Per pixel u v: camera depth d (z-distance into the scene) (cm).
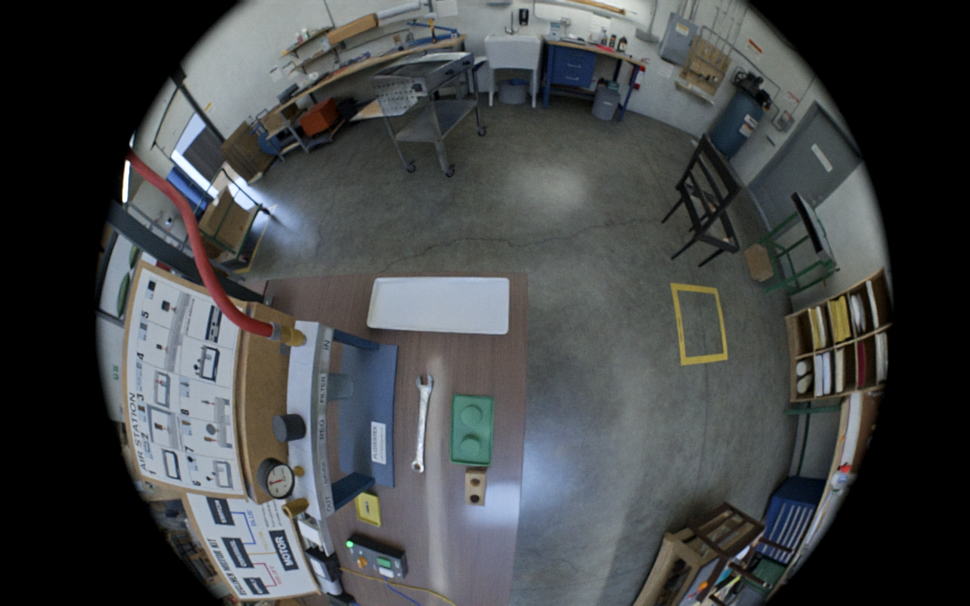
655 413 109.1
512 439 35.1
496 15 106.2
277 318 36.6
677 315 125.4
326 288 44.6
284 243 158.1
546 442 109.4
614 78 164.2
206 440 14.4
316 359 23.1
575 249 140.7
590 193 154.8
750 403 99.9
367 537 28.3
